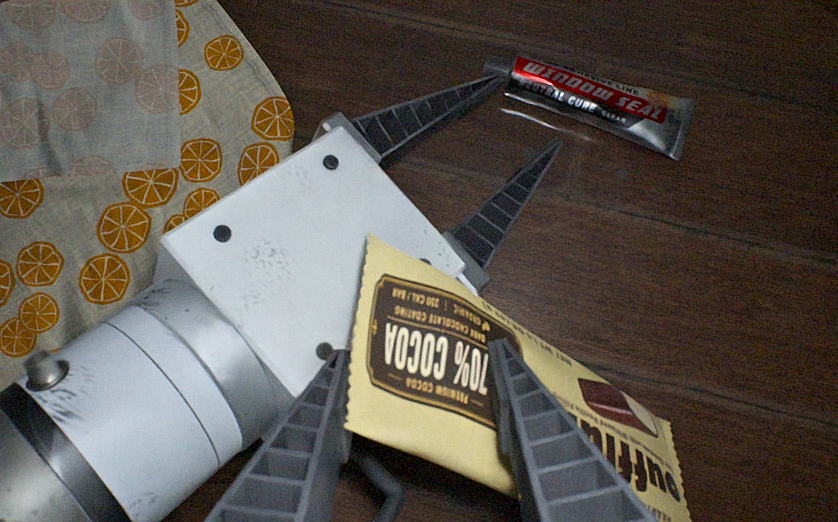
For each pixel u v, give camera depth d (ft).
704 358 1.187
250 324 0.733
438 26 1.301
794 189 1.227
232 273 0.749
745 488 1.150
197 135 1.279
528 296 1.214
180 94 1.294
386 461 1.179
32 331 1.232
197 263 0.738
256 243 0.774
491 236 1.023
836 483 1.146
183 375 0.686
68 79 1.302
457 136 1.265
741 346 1.187
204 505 1.178
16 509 0.587
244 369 0.718
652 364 1.188
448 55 1.291
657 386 1.182
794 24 1.276
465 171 1.254
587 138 1.256
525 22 1.296
